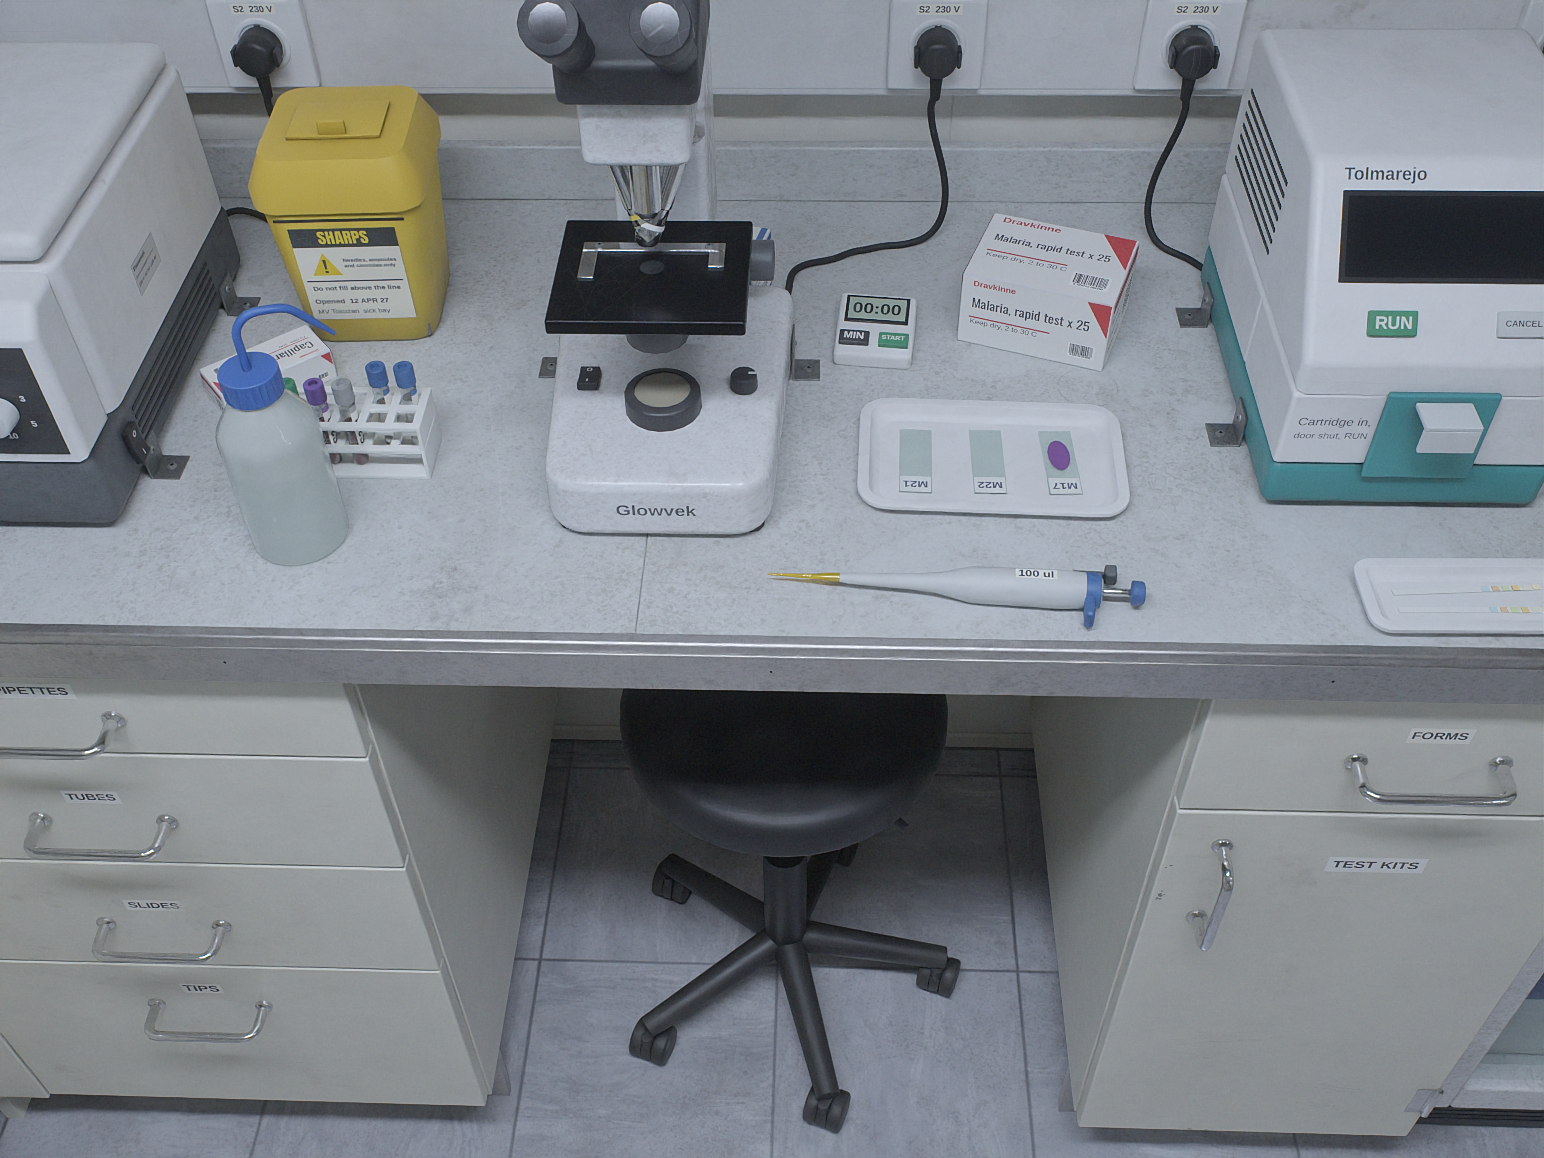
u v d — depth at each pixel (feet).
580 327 3.433
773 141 4.778
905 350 4.260
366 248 4.145
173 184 4.128
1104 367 4.274
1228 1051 4.970
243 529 3.878
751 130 4.798
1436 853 4.105
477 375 4.298
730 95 4.713
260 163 3.984
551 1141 5.770
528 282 4.608
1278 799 3.954
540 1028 6.094
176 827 4.244
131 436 3.859
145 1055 5.291
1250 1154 5.688
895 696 4.892
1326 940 4.449
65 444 3.639
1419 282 3.475
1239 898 4.303
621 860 6.639
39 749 3.799
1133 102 4.679
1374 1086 5.111
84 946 4.751
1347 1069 5.030
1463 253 3.461
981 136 4.783
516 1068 5.977
